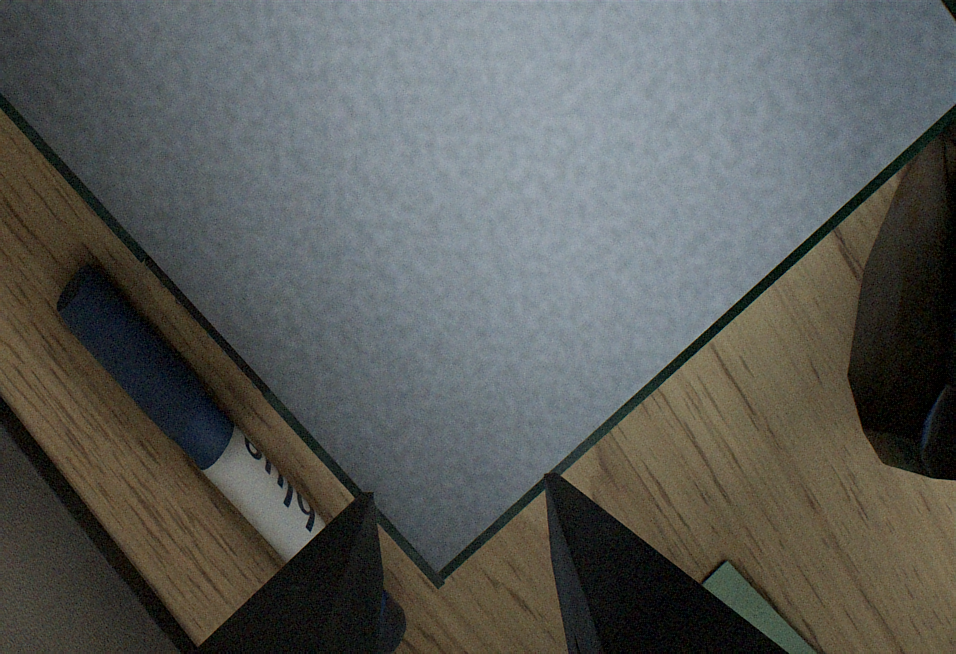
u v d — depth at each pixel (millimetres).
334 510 522
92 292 486
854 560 513
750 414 498
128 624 548
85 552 547
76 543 545
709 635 170
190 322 502
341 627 194
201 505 525
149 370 491
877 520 508
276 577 199
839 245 477
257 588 534
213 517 526
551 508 207
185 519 527
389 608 519
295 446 514
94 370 511
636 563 186
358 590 204
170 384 493
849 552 512
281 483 508
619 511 514
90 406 515
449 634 535
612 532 194
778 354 490
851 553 512
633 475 509
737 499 509
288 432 513
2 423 542
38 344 509
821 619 522
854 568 514
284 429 513
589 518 199
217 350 505
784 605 521
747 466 505
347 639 197
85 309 485
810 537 512
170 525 528
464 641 535
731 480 507
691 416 500
